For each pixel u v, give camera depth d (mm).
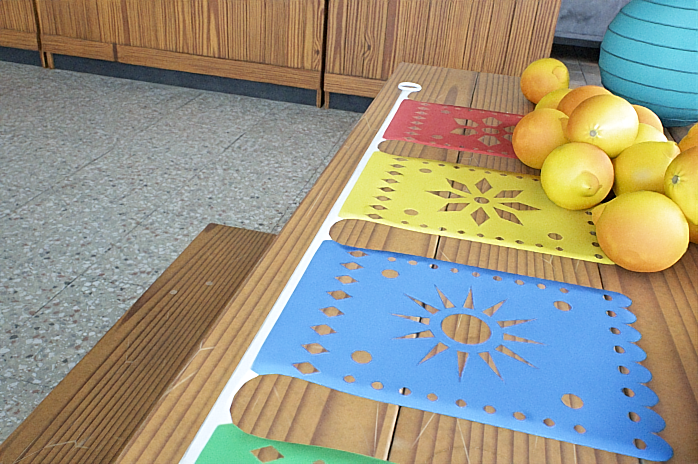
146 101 3025
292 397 343
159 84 3275
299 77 3034
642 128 606
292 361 368
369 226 521
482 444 324
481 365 377
